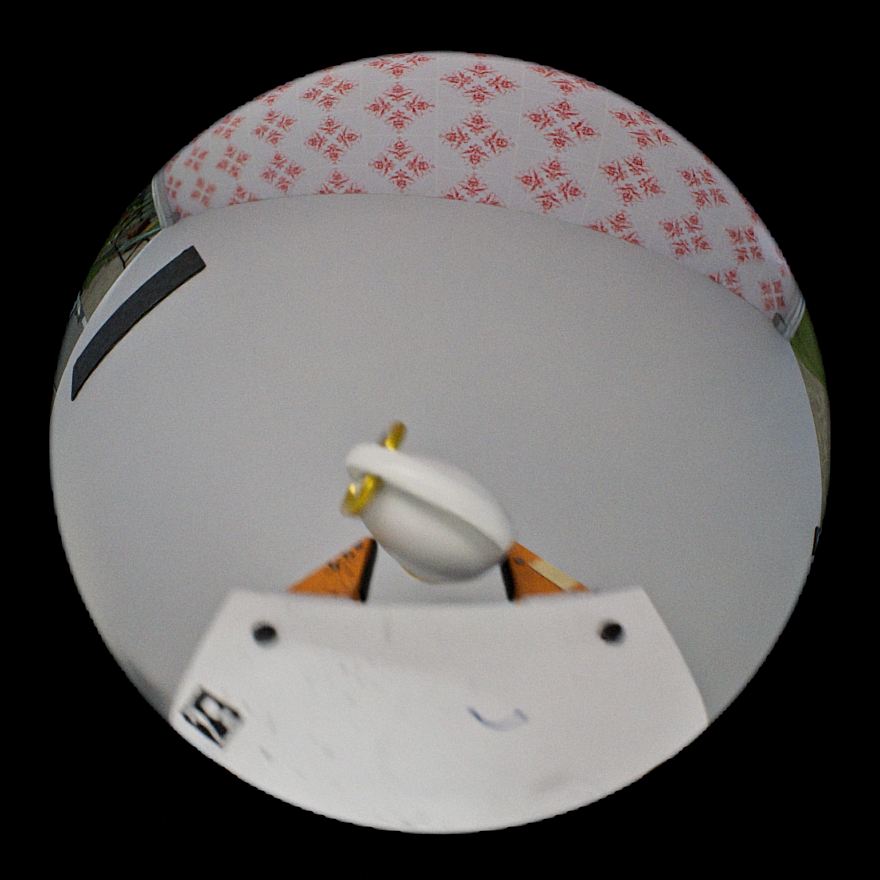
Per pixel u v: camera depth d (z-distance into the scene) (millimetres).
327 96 407
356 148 550
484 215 605
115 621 257
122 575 292
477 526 75
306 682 55
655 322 484
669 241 553
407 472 75
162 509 338
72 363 473
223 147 502
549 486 363
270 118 445
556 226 600
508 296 490
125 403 408
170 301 513
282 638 65
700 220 465
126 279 596
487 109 424
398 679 59
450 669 61
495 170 553
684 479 365
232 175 605
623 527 342
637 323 479
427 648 66
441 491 73
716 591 301
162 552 315
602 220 580
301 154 564
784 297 459
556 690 54
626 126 351
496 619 74
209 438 382
